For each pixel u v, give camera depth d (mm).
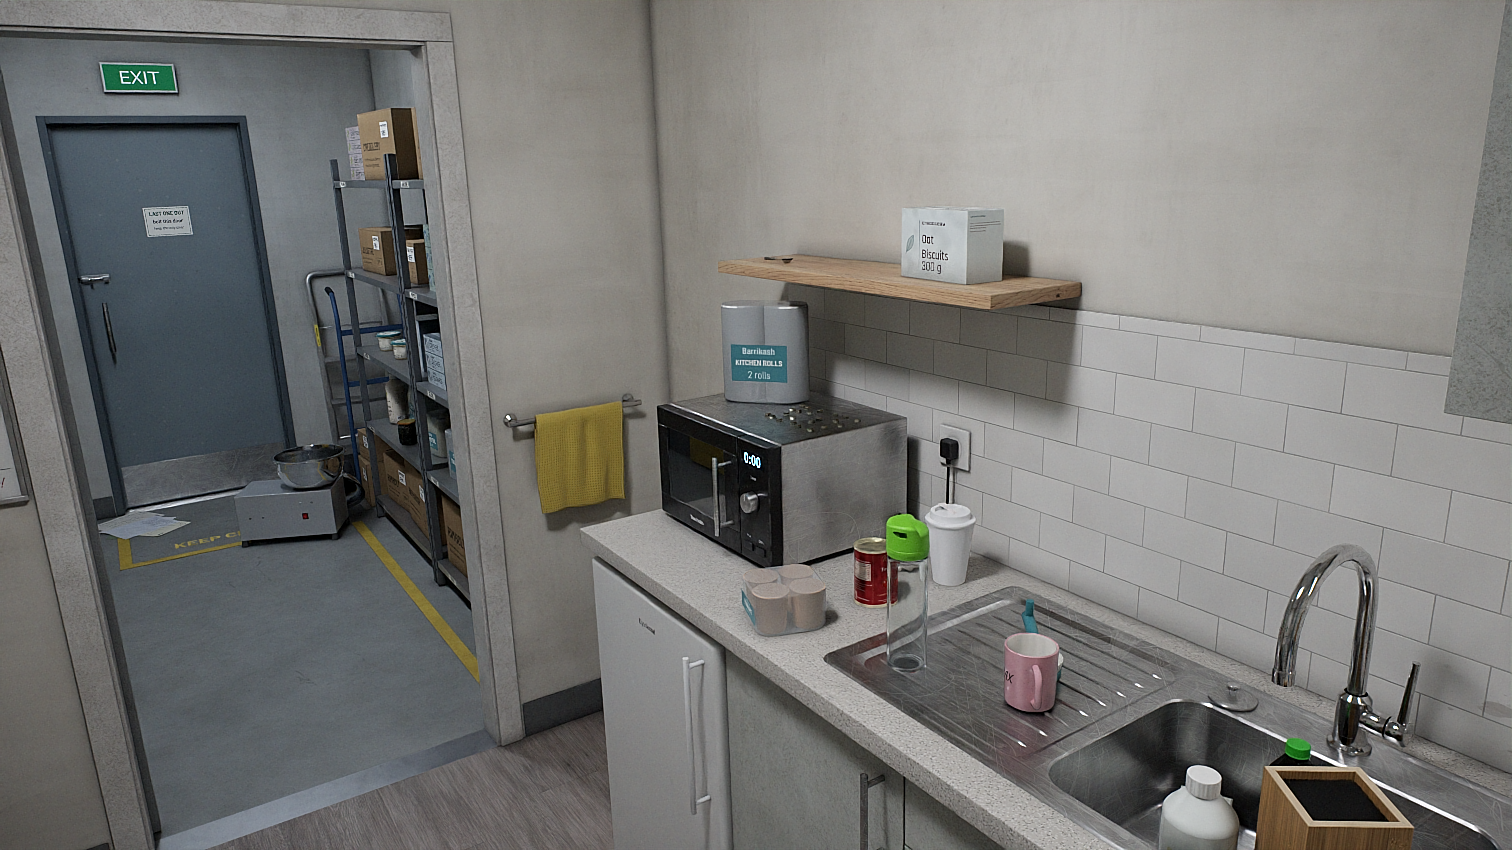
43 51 4695
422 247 4008
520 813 2712
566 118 2769
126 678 2553
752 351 2233
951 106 1932
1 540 2229
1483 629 1293
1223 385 1542
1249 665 1584
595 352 2959
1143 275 1638
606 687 2339
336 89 5426
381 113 3997
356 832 2656
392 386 4823
